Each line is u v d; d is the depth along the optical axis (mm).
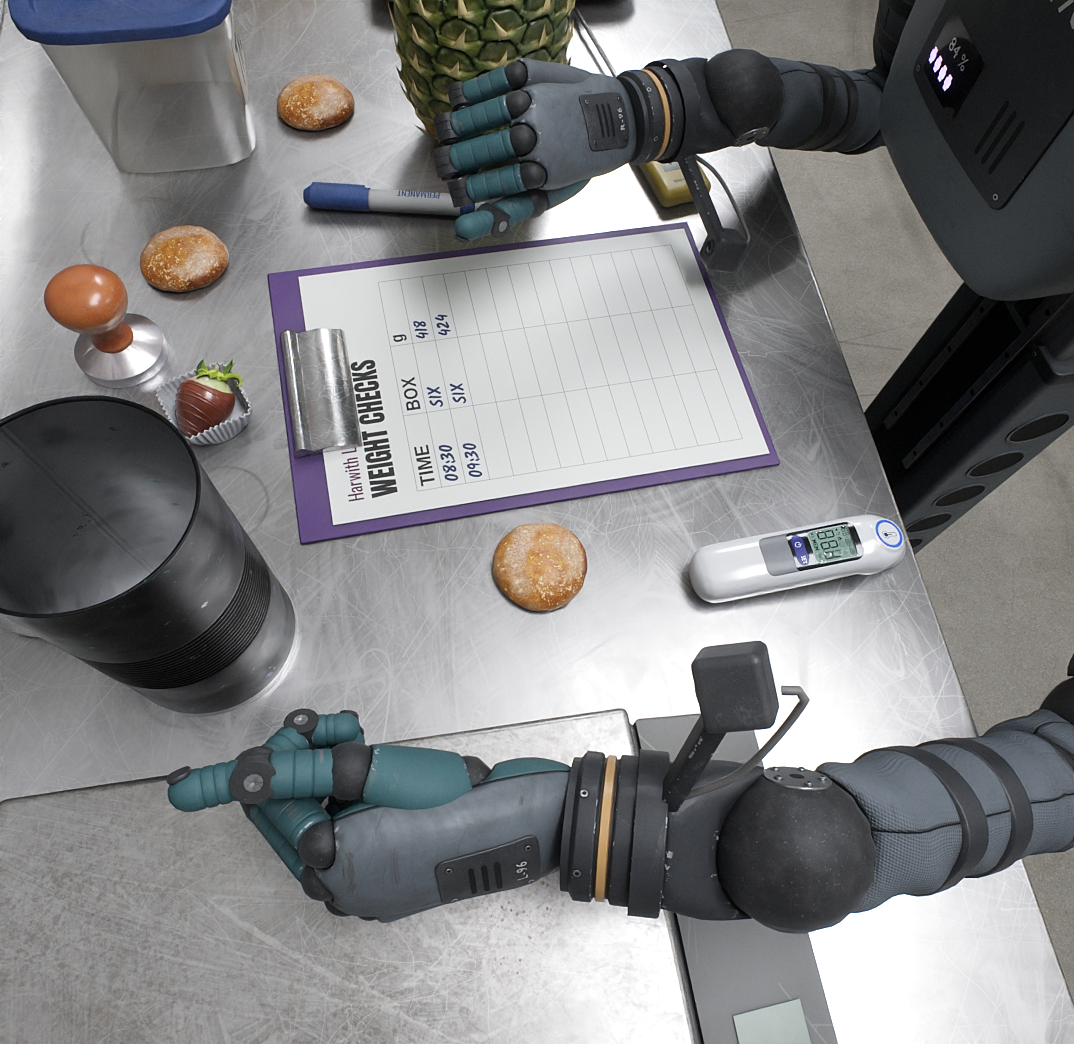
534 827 337
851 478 602
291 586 548
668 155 590
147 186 681
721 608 556
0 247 648
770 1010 429
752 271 676
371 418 597
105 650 377
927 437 881
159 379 607
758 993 431
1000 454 842
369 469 580
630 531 576
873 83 697
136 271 645
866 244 1882
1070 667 493
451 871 331
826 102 637
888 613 561
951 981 472
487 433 597
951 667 548
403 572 555
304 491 573
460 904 417
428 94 636
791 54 2132
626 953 412
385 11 782
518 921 416
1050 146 449
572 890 336
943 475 877
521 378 617
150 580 341
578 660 537
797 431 616
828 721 529
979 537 1593
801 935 454
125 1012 392
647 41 784
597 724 457
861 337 1774
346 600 546
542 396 612
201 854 421
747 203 706
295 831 326
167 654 402
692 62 582
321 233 670
